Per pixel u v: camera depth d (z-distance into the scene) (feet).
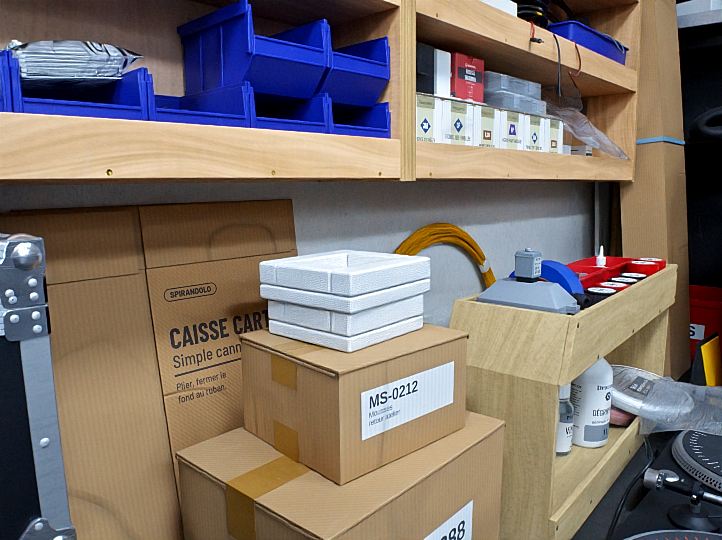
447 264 4.209
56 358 2.128
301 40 2.456
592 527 3.152
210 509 2.004
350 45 2.829
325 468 1.922
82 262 2.216
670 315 5.216
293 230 3.042
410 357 2.034
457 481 2.119
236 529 1.893
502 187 4.685
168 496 2.424
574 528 2.989
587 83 4.629
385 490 1.846
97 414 2.228
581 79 4.452
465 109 3.182
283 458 2.072
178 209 2.527
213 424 2.603
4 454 1.393
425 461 2.039
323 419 1.896
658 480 2.762
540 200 5.213
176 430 2.469
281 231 2.944
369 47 2.724
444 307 4.237
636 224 5.301
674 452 3.348
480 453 2.239
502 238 4.766
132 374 2.341
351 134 2.534
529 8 3.873
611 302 3.079
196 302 2.573
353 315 1.978
